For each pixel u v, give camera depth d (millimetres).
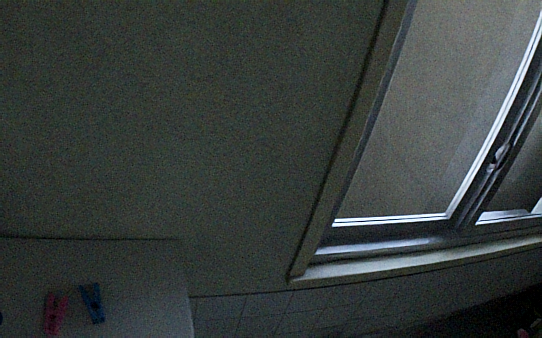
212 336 842
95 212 545
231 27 421
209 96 472
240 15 414
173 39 414
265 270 725
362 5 434
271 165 565
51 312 440
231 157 540
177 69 439
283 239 678
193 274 686
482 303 1197
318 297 827
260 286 757
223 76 459
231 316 798
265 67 464
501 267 1038
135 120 468
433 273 906
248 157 546
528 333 1205
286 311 835
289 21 431
